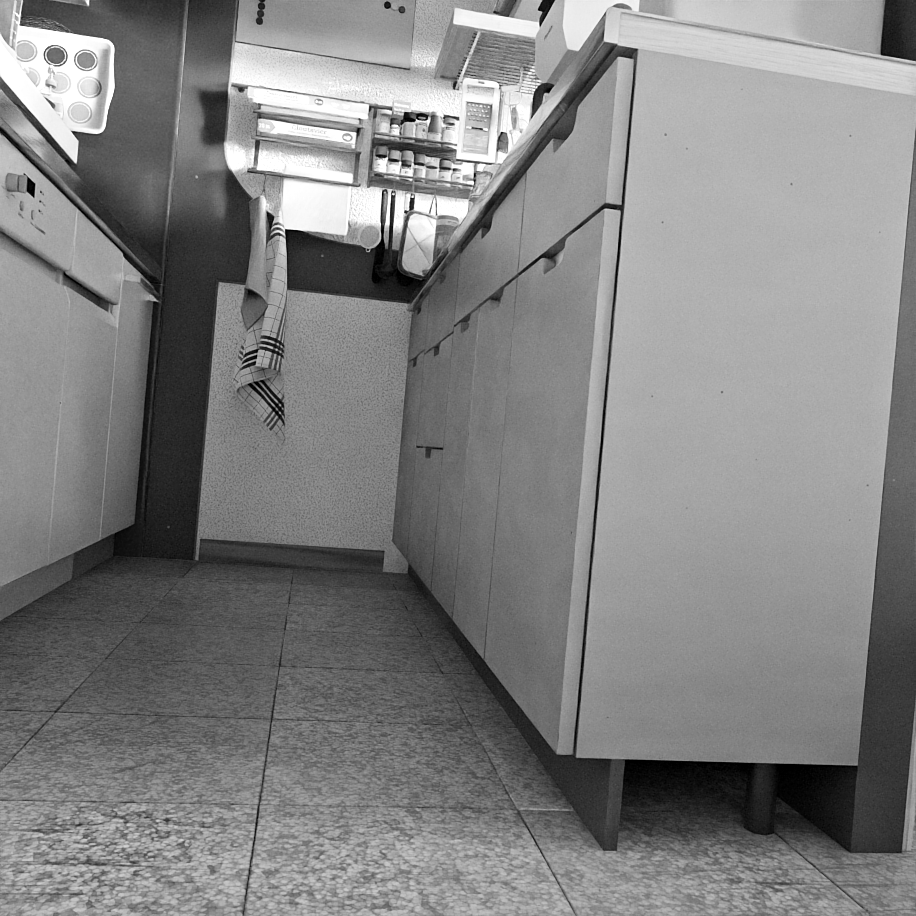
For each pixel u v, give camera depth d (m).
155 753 1.097
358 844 0.896
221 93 2.715
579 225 1.011
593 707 0.924
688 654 0.941
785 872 0.917
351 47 2.777
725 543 0.945
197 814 0.934
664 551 0.934
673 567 0.936
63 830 0.871
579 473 0.924
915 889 0.904
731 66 0.934
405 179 2.737
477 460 1.497
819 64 0.954
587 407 0.918
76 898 0.750
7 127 1.345
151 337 2.688
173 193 2.698
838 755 0.973
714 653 0.946
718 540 0.944
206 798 0.976
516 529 1.179
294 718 1.280
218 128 2.715
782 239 0.948
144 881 0.787
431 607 2.274
